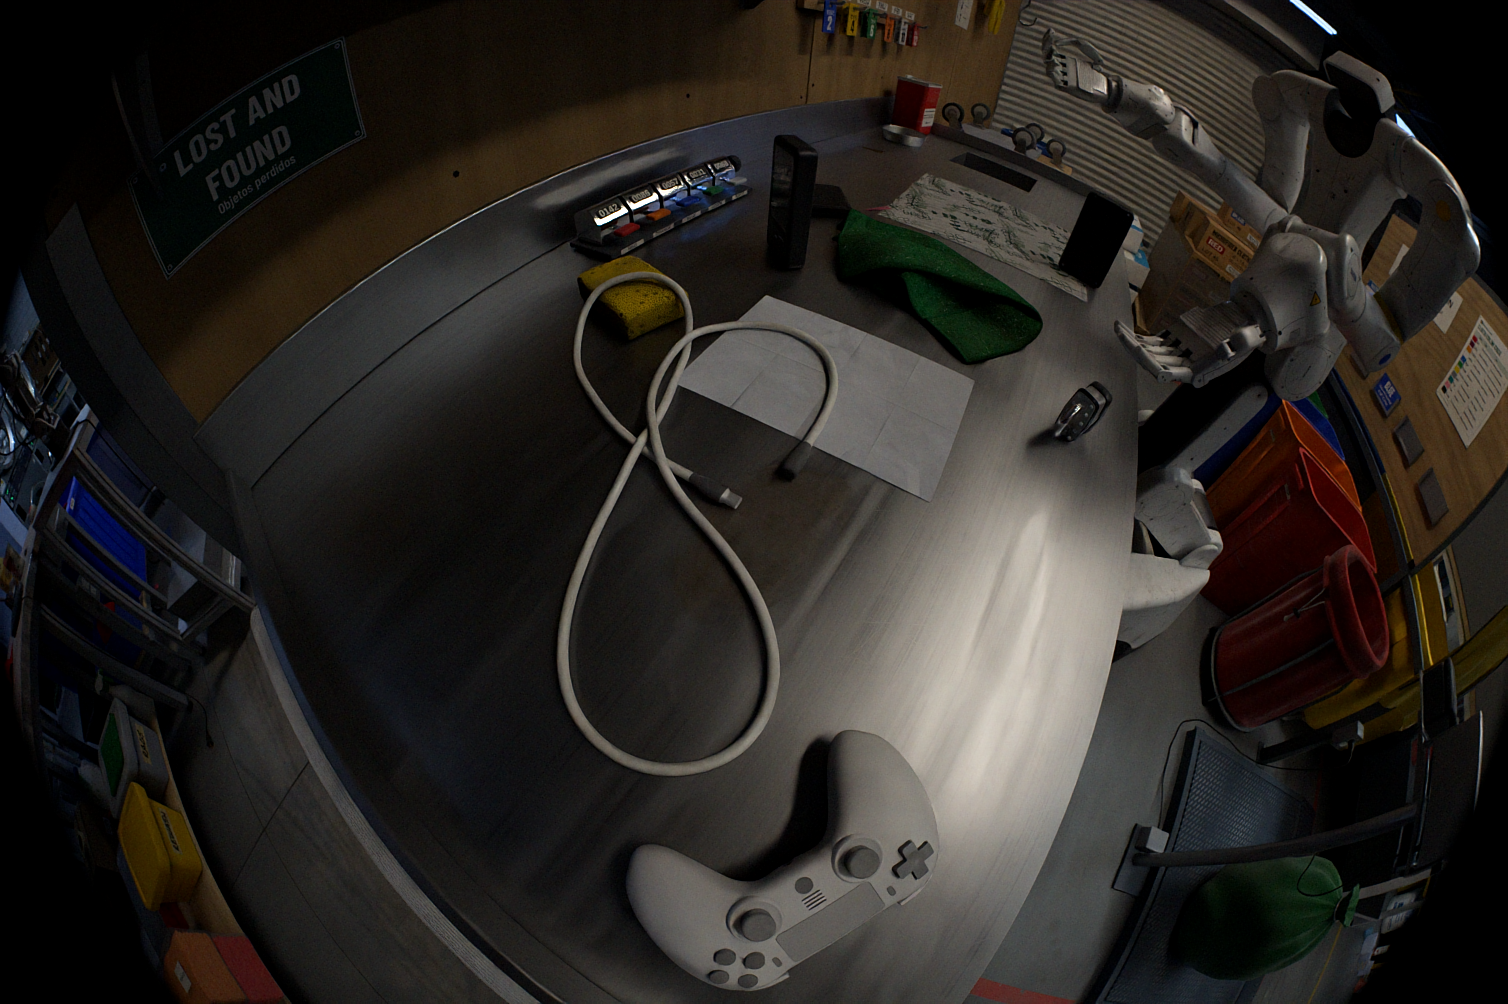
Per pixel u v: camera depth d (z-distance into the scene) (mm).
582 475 338
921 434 378
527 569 292
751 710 253
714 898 163
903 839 180
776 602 292
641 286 422
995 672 269
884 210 658
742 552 310
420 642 255
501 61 316
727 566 304
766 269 516
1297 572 864
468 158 370
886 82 993
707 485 325
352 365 375
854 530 324
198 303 183
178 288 154
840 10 637
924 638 282
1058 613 293
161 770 380
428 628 261
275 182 198
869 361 427
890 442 371
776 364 416
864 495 341
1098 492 358
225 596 837
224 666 839
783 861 205
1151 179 2435
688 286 487
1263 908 325
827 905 163
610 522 317
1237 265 1377
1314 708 742
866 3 671
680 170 572
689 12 444
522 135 407
